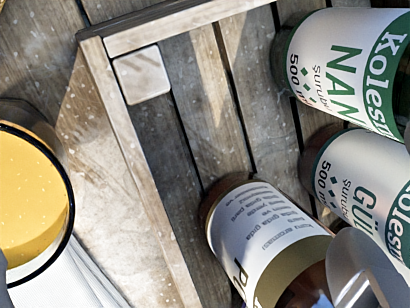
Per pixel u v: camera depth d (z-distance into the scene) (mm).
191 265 347
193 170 328
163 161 307
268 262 229
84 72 276
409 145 129
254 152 331
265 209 266
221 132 315
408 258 238
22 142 174
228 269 270
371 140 296
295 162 347
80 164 296
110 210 315
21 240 188
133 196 318
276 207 266
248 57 302
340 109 243
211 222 299
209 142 314
